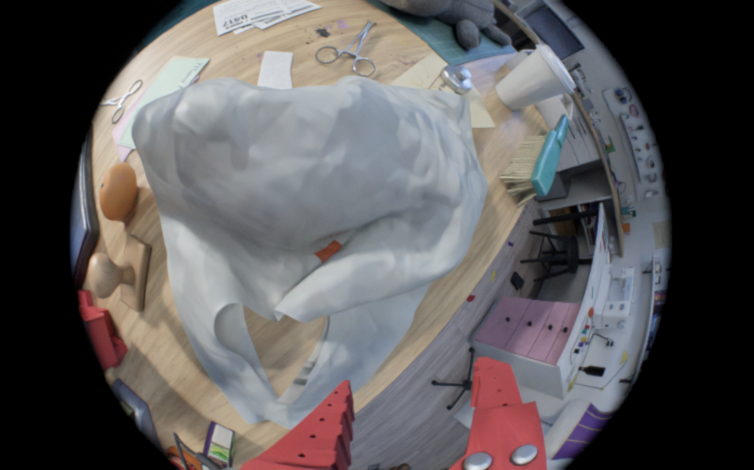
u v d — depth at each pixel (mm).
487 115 264
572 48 615
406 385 1143
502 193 255
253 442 130
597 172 1183
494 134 265
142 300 109
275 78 169
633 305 607
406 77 220
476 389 71
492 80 292
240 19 151
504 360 1037
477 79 274
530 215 1662
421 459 1129
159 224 129
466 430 1288
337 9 204
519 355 874
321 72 188
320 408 63
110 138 91
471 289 224
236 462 113
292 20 180
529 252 1613
